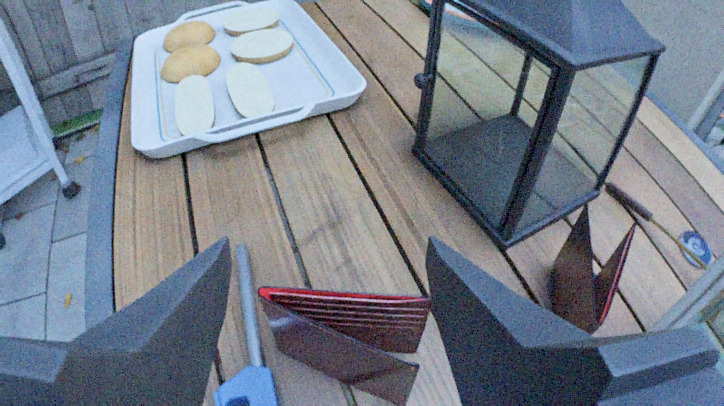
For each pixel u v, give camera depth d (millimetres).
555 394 63
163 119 531
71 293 1155
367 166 481
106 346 68
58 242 1283
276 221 427
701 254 397
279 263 395
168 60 591
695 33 581
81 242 1289
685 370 52
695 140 558
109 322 76
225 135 461
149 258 392
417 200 449
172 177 465
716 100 563
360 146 503
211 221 425
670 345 52
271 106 518
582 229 325
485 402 89
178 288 92
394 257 402
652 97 632
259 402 287
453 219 433
